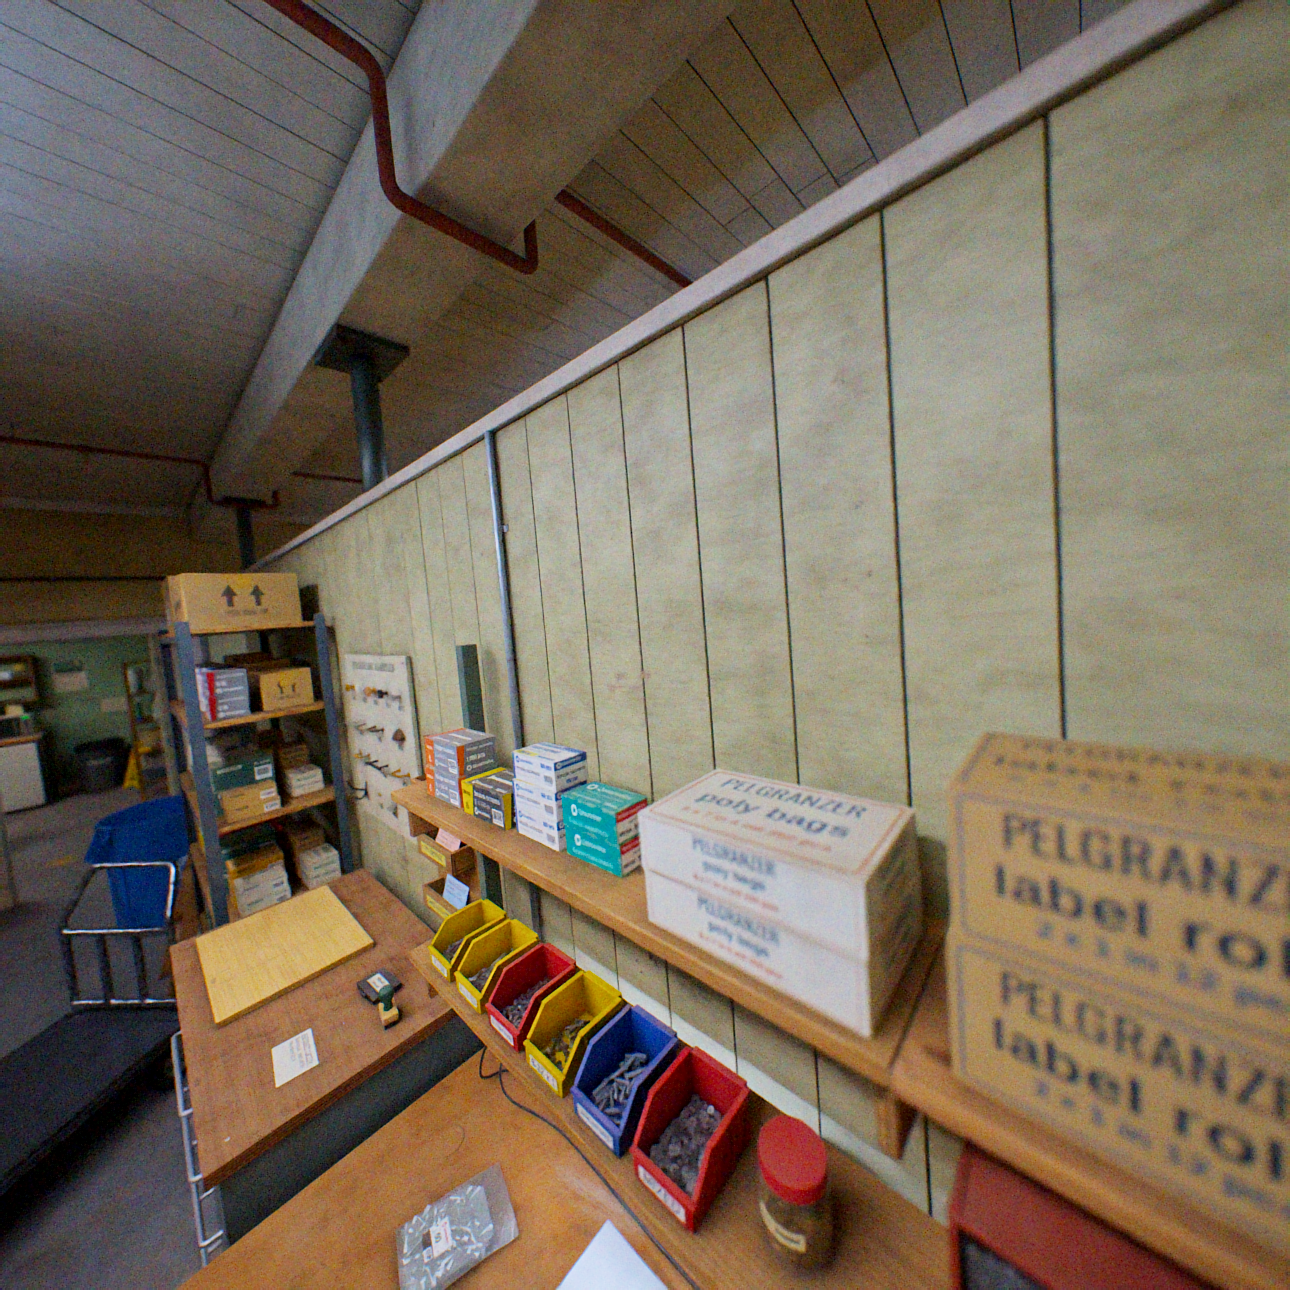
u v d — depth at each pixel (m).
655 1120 0.642
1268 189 0.351
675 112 1.226
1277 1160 0.247
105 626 4.126
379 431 1.657
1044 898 0.302
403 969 1.345
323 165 1.291
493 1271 0.784
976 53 1.146
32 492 3.718
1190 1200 0.271
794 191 1.498
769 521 0.642
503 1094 1.072
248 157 1.253
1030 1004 0.313
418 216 1.053
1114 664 0.431
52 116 1.120
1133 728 0.426
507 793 0.817
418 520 1.367
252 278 1.680
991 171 0.455
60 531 3.968
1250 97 0.353
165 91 1.088
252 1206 0.922
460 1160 0.948
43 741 6.271
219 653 7.910
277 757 2.153
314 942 1.465
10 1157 1.609
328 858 2.009
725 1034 0.781
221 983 1.322
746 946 0.459
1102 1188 0.282
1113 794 0.298
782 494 0.626
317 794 2.012
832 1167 0.607
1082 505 0.435
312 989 1.297
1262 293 0.357
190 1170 1.110
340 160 1.281
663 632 0.787
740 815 0.510
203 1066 1.090
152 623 4.332
